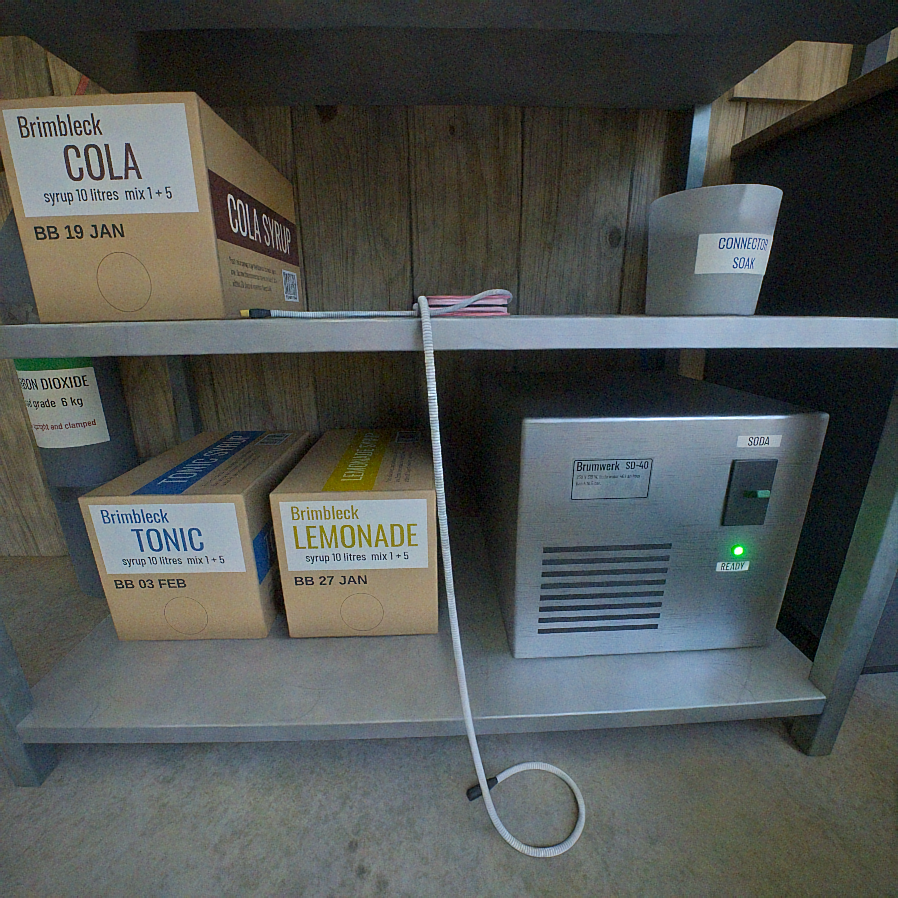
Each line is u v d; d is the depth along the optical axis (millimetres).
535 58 564
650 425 449
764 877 384
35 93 685
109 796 458
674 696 476
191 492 514
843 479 556
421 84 629
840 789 456
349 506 518
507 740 525
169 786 470
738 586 512
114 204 416
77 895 373
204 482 545
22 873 387
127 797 457
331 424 866
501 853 410
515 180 752
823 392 583
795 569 635
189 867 397
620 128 733
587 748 513
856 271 530
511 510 516
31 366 658
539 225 774
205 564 533
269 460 626
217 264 437
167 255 431
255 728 449
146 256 431
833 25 398
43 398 673
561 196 761
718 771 481
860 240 523
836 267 557
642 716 463
